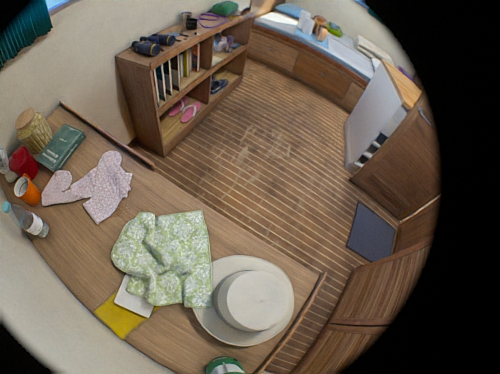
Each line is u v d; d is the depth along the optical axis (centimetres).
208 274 54.9
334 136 180.3
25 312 24.1
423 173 92.1
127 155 75.1
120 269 55.3
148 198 67.8
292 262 58.4
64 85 86.5
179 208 66.4
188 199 67.8
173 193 68.7
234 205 148.0
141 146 169.6
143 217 60.6
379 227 136.4
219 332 45.9
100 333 41.4
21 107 70.8
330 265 126.0
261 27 191.3
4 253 34.8
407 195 115.7
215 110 188.6
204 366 43.4
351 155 155.0
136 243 59.1
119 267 55.3
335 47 176.5
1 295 21.4
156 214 65.4
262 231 139.5
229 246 61.1
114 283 55.0
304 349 97.2
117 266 55.7
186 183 155.3
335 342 77.1
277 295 43.7
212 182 155.9
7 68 52.7
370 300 77.2
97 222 62.2
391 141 103.8
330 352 73.3
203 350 46.2
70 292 52.0
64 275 54.6
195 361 44.3
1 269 28.3
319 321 106.8
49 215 63.7
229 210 146.3
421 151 85.5
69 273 55.1
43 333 23.1
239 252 60.3
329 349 76.4
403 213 128.4
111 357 32.7
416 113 74.4
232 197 150.7
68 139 74.3
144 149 168.3
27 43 52.7
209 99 175.1
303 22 178.3
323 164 164.9
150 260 57.5
